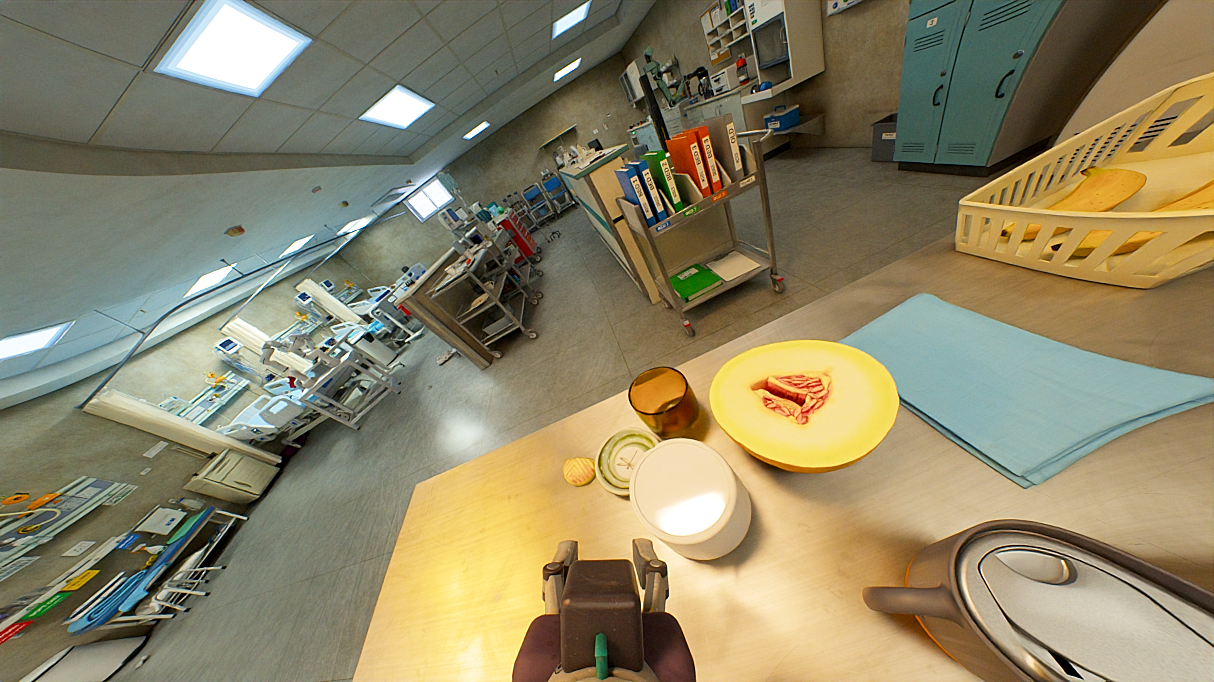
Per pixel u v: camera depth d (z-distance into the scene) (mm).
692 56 3608
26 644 1991
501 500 427
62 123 1016
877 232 1507
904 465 228
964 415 223
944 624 125
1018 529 120
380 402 3583
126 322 2606
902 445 239
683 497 231
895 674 153
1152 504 148
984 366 238
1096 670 90
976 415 218
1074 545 109
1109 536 147
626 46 5033
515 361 2521
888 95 1857
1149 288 212
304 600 1610
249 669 1398
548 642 77
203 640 1804
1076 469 170
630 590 73
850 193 1896
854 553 207
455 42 2247
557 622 86
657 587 119
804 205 2074
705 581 243
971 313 274
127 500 2563
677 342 1687
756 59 2405
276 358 4511
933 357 269
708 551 219
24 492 2189
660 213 1256
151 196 1376
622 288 2527
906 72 1401
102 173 1117
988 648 99
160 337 3209
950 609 114
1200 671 86
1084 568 102
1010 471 187
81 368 2478
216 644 1699
